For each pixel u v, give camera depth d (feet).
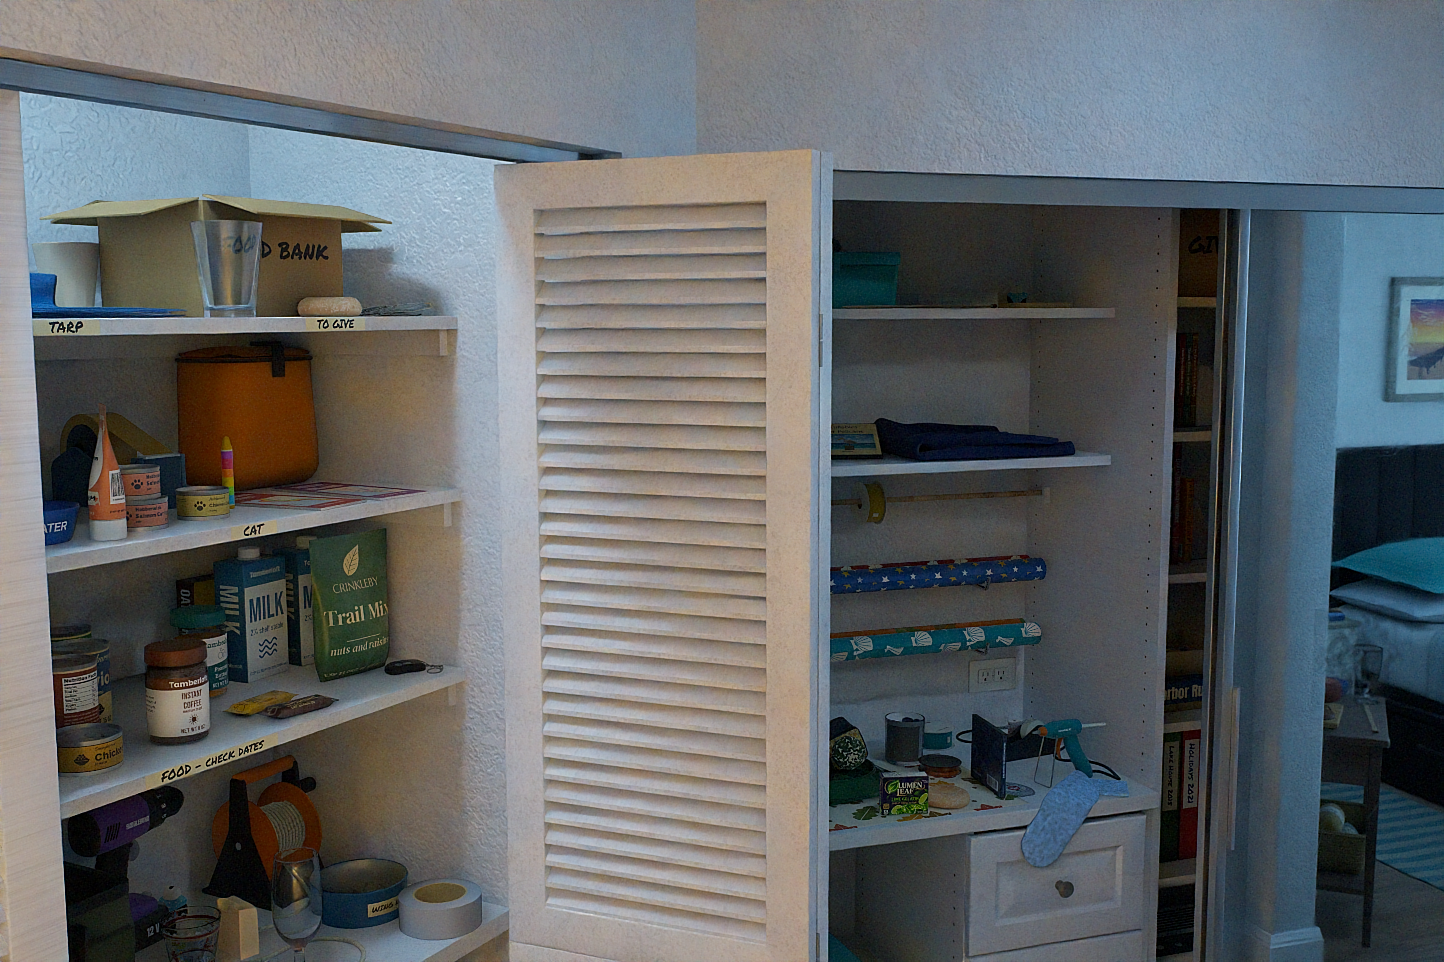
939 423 10.135
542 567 6.363
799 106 7.265
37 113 6.712
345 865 7.617
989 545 10.509
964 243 10.185
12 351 4.144
